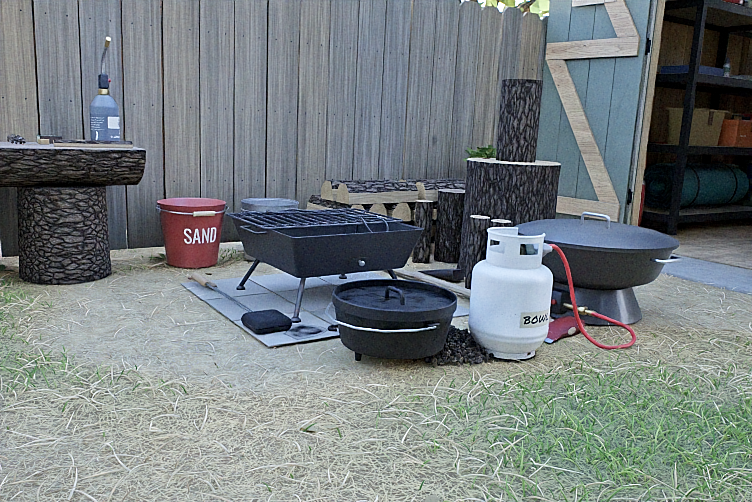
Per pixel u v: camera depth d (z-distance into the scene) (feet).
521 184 7.903
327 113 9.991
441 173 11.403
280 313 6.020
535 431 4.243
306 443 3.929
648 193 13.343
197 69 8.788
